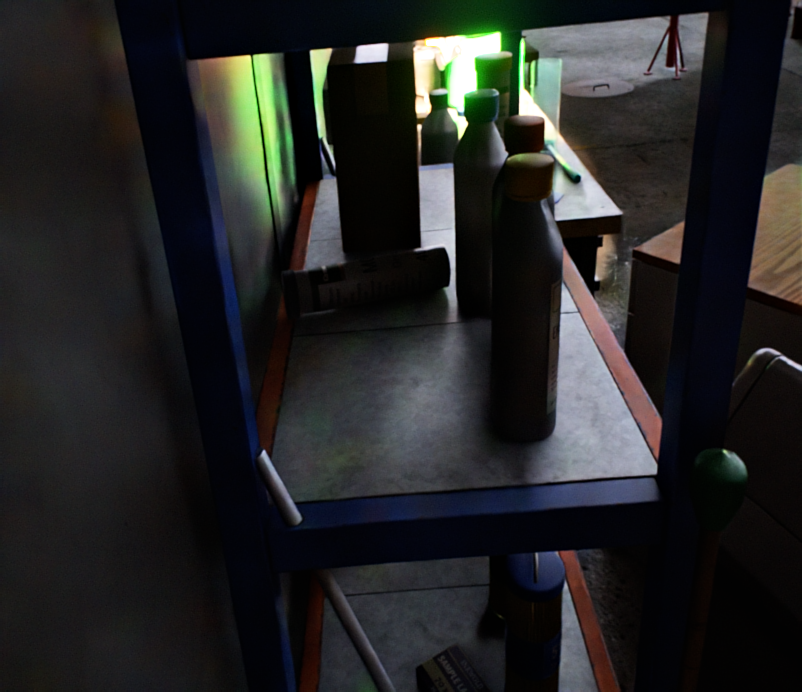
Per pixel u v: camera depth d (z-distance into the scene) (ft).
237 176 3.137
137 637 1.702
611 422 2.507
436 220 4.181
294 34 1.636
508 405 2.400
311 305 3.242
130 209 1.823
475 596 3.728
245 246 3.205
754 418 3.969
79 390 1.472
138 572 1.730
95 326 1.568
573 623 3.554
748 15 1.614
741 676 3.913
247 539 2.179
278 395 2.811
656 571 2.320
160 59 1.628
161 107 1.669
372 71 3.513
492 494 2.260
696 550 2.227
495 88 3.632
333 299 3.254
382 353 3.003
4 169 1.239
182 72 1.640
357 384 2.824
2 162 1.234
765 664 3.722
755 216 1.801
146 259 1.914
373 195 3.760
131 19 1.594
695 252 1.875
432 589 3.796
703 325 1.919
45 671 1.273
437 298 3.373
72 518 1.409
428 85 8.908
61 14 1.501
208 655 2.273
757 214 1.800
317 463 2.444
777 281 5.214
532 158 2.212
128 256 1.787
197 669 2.151
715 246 1.831
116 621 1.588
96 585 1.498
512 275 2.207
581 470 2.316
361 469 2.400
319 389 2.816
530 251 2.177
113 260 1.691
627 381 2.708
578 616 3.588
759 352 4.097
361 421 2.621
